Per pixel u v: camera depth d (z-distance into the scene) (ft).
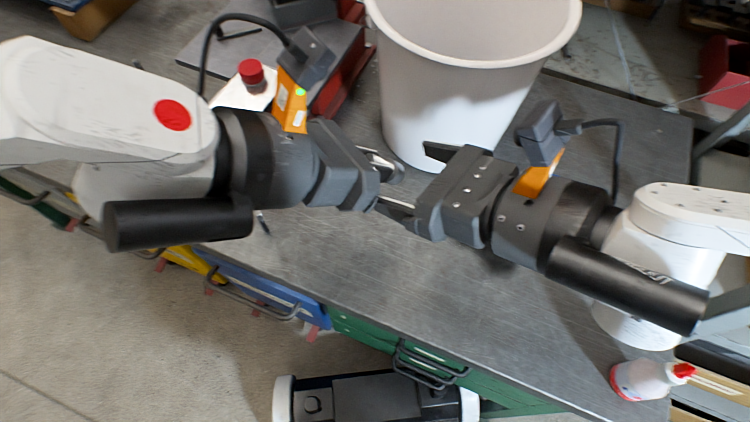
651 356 1.853
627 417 1.733
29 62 0.691
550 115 0.932
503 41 2.194
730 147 3.756
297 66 0.999
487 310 1.934
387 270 2.016
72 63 0.740
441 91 1.686
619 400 1.763
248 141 1.009
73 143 0.705
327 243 2.076
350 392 3.740
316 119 1.412
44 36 2.734
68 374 4.337
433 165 2.217
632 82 2.805
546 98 2.583
